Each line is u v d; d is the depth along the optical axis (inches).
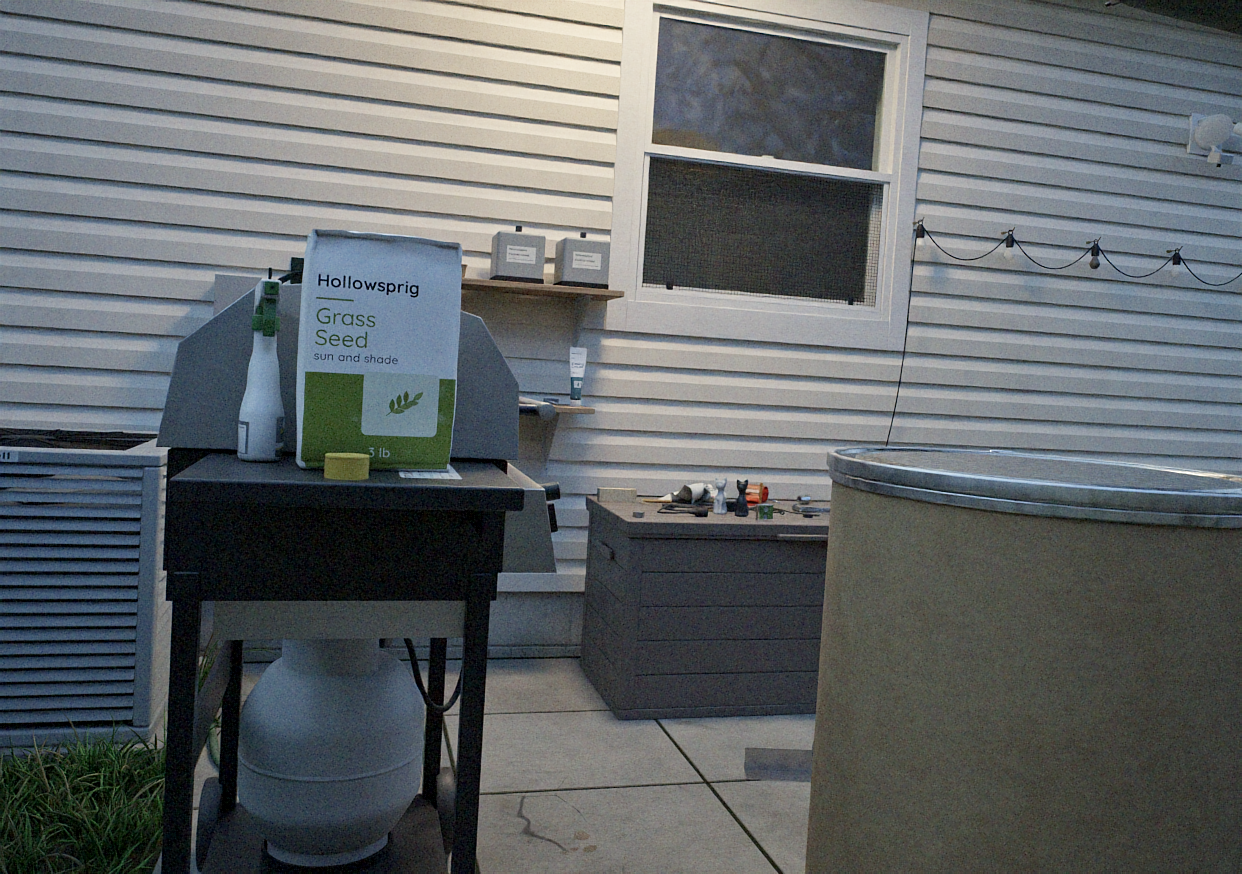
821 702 53.28
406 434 48.23
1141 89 156.68
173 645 51.95
